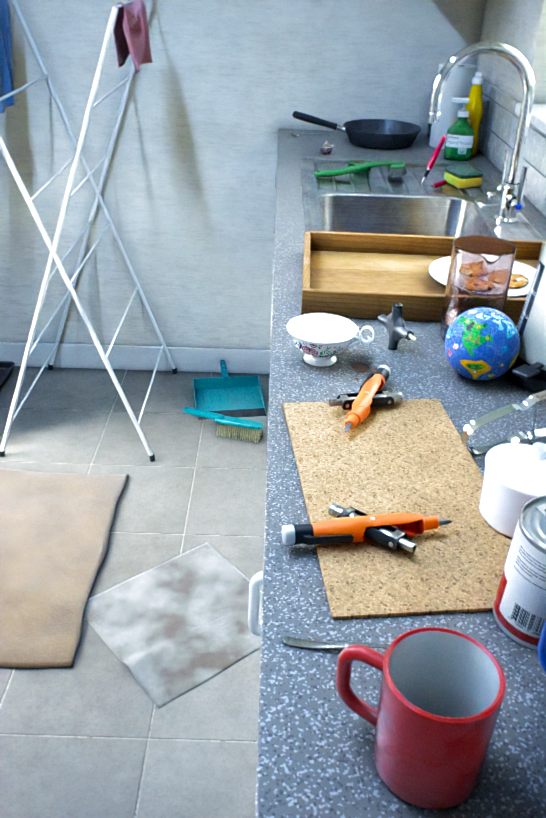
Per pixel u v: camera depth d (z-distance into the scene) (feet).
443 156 7.454
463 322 3.411
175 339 9.765
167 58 8.134
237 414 9.043
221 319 9.619
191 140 8.547
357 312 4.085
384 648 2.103
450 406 3.331
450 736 1.606
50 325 9.690
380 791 1.787
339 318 3.711
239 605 6.414
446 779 1.683
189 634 6.126
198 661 5.896
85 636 6.084
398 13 7.895
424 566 2.431
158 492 7.722
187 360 9.860
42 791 4.959
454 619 2.259
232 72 8.194
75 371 9.866
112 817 4.824
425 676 1.869
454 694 1.867
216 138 8.533
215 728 5.397
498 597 2.225
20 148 8.614
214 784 5.034
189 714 5.490
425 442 3.053
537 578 2.038
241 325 9.656
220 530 7.242
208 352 9.799
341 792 1.782
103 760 5.161
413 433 3.108
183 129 8.490
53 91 8.200
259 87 8.265
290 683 2.044
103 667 5.828
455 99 7.171
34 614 6.237
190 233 9.075
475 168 7.088
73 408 9.075
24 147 8.608
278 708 1.975
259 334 9.715
